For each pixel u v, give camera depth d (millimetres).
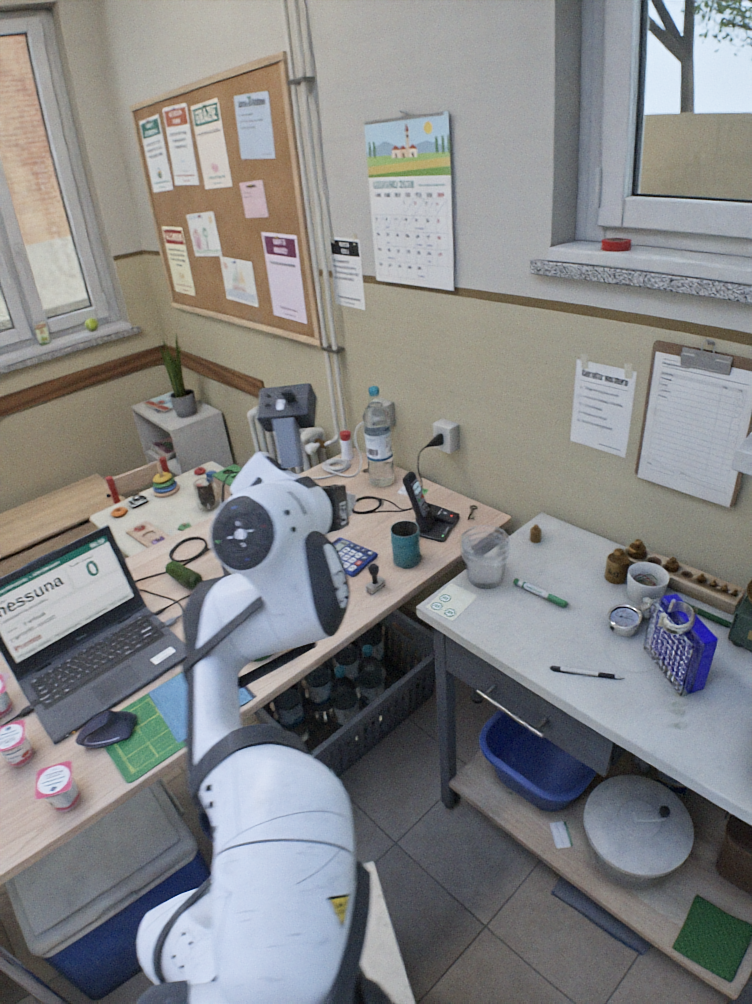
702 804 1469
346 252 1786
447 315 1592
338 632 1314
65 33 2295
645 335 1211
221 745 483
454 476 1832
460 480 1819
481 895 1474
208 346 2748
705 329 1115
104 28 2327
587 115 1199
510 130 1240
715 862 1332
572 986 1258
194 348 2872
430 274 1563
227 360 2660
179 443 2781
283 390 693
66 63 2375
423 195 1474
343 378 2059
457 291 1534
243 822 417
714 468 1197
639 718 1011
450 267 1504
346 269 1818
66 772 963
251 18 1666
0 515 2684
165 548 1651
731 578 1277
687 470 1244
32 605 1239
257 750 472
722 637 1152
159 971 599
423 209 1492
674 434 1235
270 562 559
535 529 1468
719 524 1252
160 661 1257
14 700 1191
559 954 1326
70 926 1139
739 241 1083
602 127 1164
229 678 592
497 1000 1250
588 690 1075
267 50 1675
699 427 1188
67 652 1293
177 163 2286
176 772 1863
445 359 1662
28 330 2687
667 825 1292
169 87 2137
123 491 2620
